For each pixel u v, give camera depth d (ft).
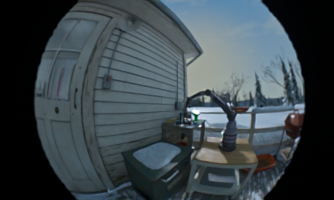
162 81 3.962
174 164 1.655
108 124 2.002
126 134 2.475
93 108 1.670
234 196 0.716
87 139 1.340
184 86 5.709
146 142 3.085
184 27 3.428
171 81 4.565
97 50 1.547
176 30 3.631
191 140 2.932
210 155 1.891
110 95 2.116
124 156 1.762
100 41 1.541
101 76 1.842
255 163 0.837
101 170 1.369
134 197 0.885
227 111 2.222
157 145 2.531
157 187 1.179
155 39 3.584
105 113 1.987
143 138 3.023
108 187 1.236
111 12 1.385
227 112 2.220
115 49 2.023
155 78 3.609
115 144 2.076
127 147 2.408
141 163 1.602
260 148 2.215
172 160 1.833
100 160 1.479
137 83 2.885
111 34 1.852
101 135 1.765
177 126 3.284
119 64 2.301
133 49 2.691
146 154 1.896
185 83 5.708
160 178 1.201
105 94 1.987
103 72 1.890
